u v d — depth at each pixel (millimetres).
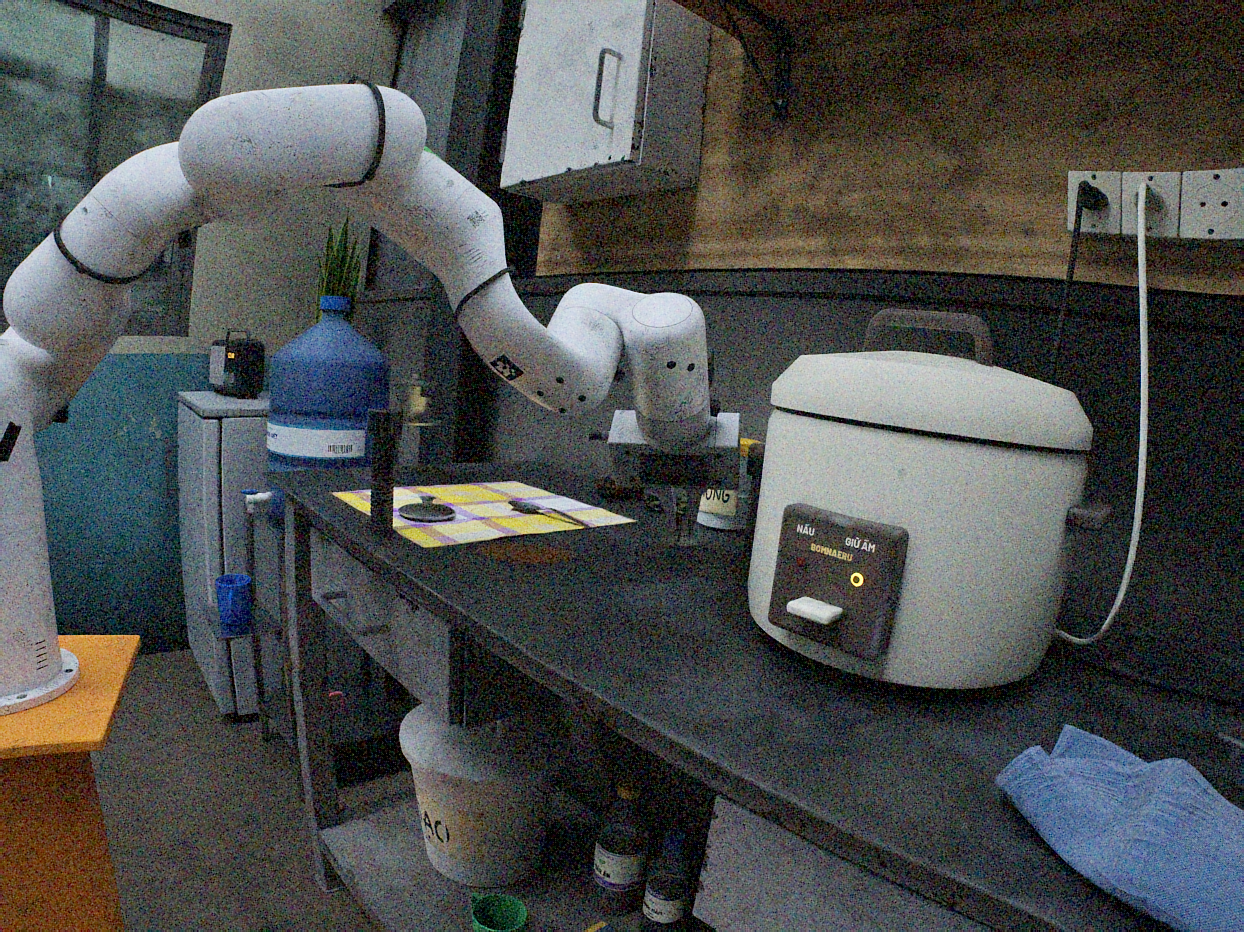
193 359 1822
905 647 433
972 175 732
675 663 492
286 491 893
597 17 974
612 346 614
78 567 1645
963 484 411
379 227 559
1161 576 598
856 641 434
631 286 1154
